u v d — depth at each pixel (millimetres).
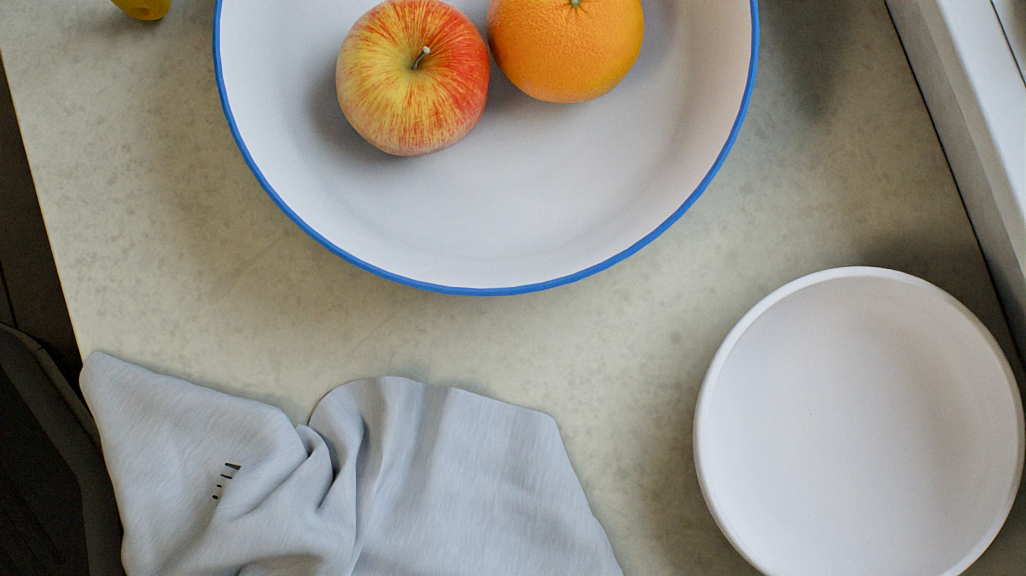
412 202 709
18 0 747
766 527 691
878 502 694
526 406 712
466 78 666
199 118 736
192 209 728
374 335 718
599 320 718
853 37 738
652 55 717
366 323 719
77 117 736
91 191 730
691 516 703
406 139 672
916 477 695
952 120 707
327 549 664
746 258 722
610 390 713
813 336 706
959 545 664
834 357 705
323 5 720
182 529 699
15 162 1660
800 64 736
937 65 702
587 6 663
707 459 650
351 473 685
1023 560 697
